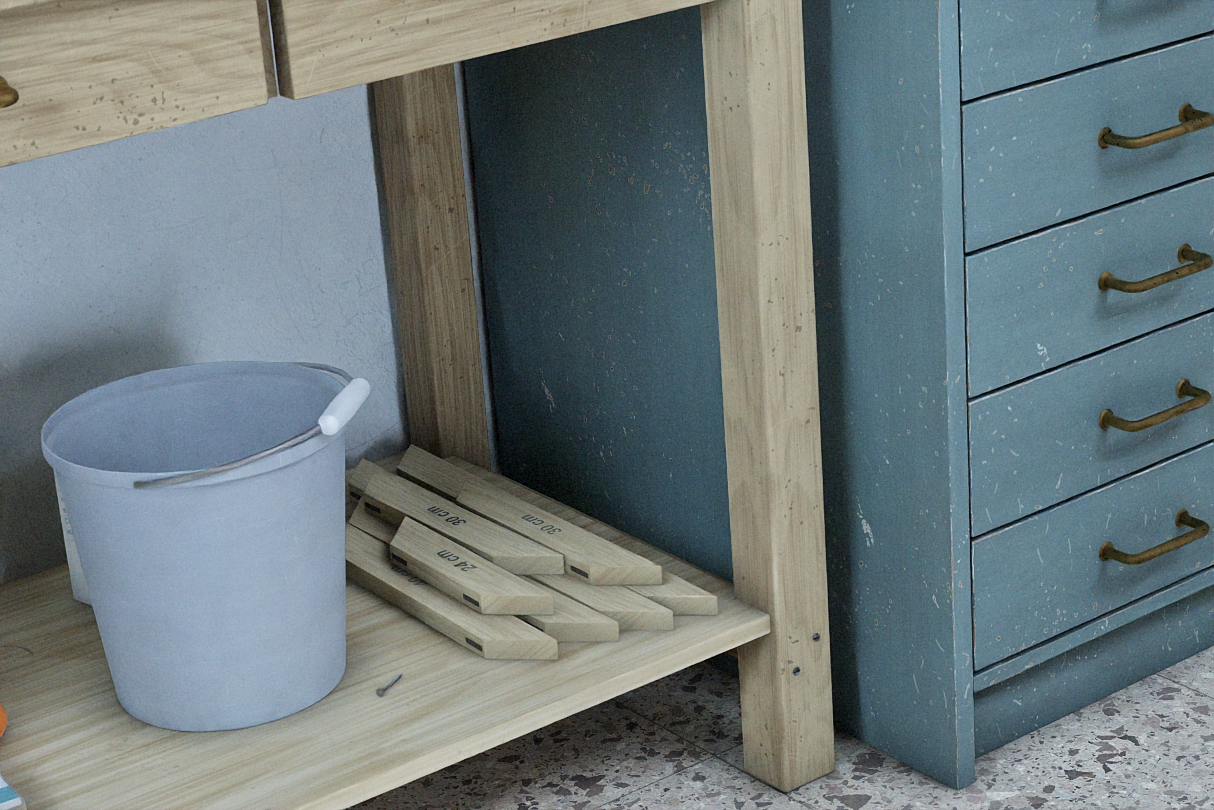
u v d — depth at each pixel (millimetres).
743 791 2318
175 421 2240
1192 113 2240
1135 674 2452
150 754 2092
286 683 2122
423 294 2580
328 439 2073
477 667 2197
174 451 2245
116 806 2017
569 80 2475
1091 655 2405
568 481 2670
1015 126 2128
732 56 2085
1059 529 2286
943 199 2099
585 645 2221
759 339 2157
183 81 1791
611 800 2319
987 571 2242
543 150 2543
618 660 2190
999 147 2122
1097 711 2410
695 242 2383
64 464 2047
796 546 2237
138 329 2483
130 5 1753
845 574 2337
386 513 2446
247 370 2238
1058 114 2155
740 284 2158
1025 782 2298
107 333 2464
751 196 2114
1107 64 2179
